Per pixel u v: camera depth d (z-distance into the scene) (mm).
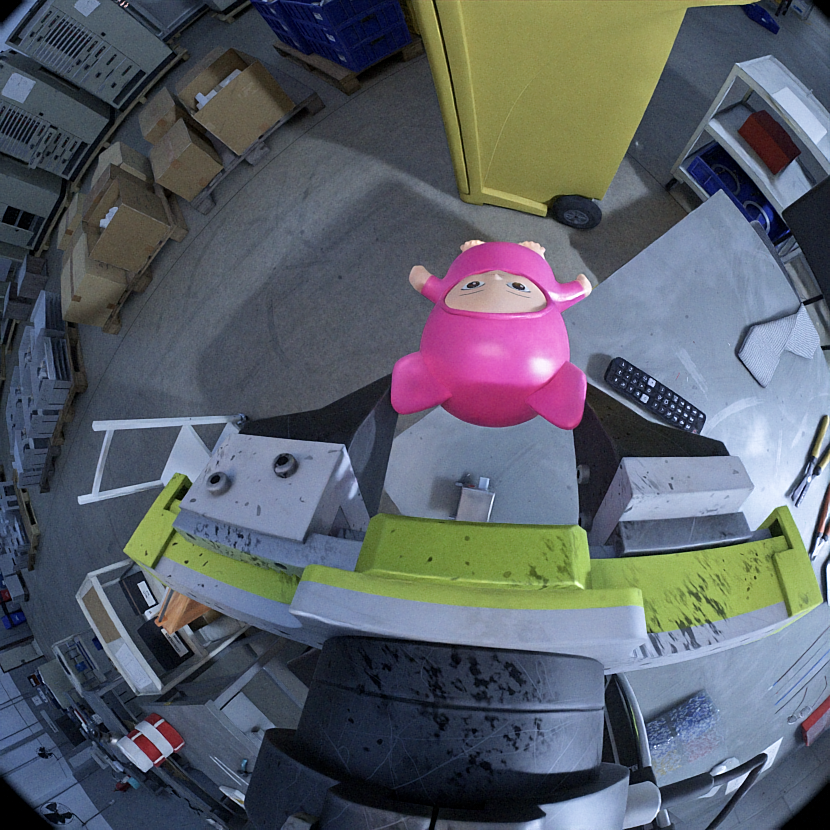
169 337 1708
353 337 1426
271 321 1524
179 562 67
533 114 711
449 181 1337
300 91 1385
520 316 106
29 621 4109
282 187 1538
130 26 1115
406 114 1386
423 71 1368
